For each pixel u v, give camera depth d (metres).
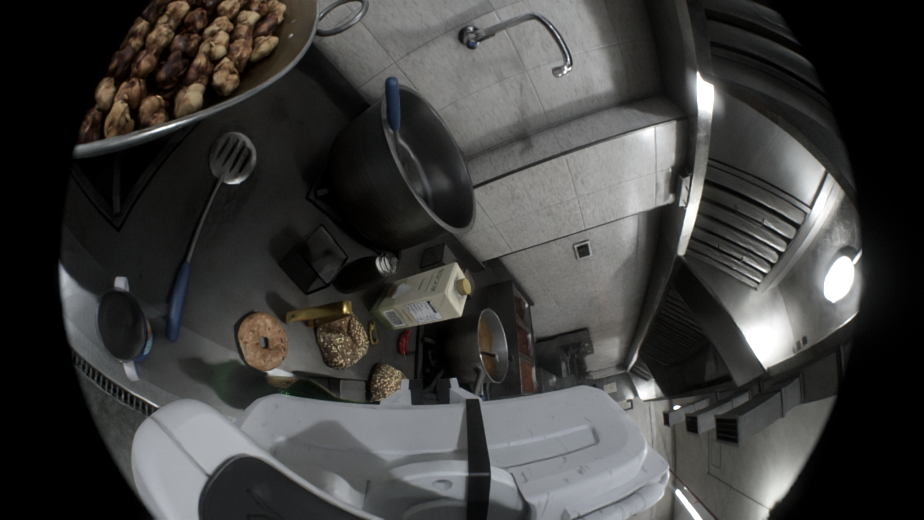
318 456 0.079
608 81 0.598
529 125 0.761
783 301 0.540
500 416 0.116
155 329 0.165
